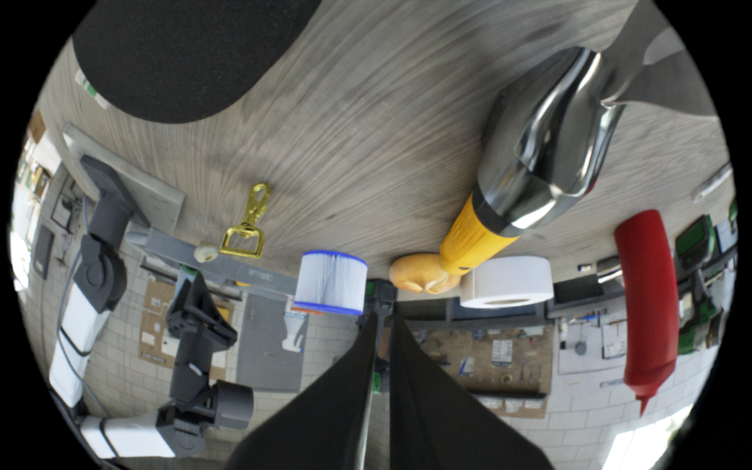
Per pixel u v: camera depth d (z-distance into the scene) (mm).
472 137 107
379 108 99
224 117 102
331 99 95
